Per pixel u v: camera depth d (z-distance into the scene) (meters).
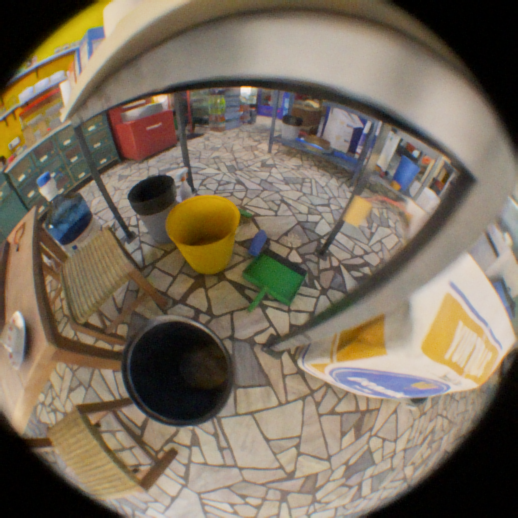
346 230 0.967
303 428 0.370
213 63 0.063
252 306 0.609
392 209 1.208
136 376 0.255
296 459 0.281
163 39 0.050
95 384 0.385
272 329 0.615
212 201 0.708
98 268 0.408
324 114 5.015
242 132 2.149
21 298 0.123
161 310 0.635
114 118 1.168
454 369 0.071
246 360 0.541
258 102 3.005
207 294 0.694
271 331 0.610
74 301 0.332
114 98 0.121
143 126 1.236
